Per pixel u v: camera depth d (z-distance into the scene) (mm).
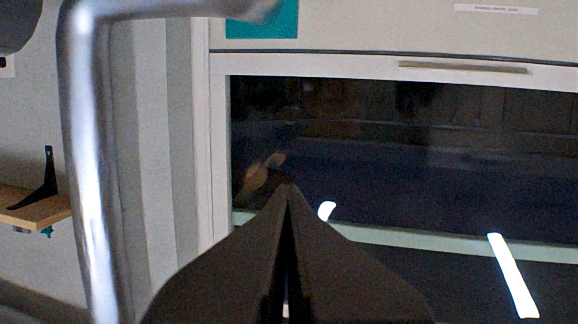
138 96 773
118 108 793
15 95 876
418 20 690
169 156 782
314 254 85
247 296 68
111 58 773
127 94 780
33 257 984
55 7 788
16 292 1051
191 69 826
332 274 76
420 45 698
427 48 696
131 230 854
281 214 109
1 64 844
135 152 804
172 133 784
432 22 684
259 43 781
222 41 802
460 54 680
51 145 872
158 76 750
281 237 102
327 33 740
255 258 82
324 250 87
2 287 1071
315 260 82
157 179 803
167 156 784
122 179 830
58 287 980
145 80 761
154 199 816
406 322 62
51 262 965
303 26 750
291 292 104
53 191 896
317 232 96
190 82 832
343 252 86
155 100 764
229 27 775
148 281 874
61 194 896
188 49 811
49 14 796
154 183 807
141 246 856
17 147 911
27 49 835
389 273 77
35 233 959
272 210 110
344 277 75
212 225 896
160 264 852
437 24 682
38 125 872
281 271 106
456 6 665
